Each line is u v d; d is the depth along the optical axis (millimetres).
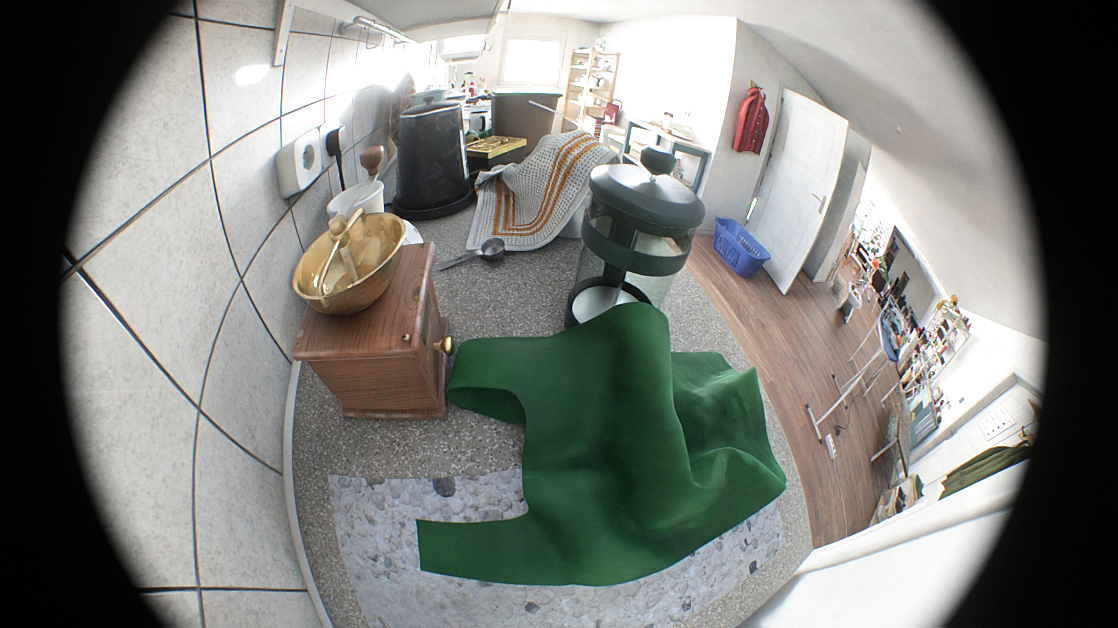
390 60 427
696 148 1784
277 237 209
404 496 202
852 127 862
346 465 206
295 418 218
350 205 166
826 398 1348
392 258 174
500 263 423
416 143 388
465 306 362
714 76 1340
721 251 2339
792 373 1489
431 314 276
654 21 1465
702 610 125
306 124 194
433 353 267
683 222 199
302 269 163
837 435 1107
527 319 358
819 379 1467
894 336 576
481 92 2589
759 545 170
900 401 754
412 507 197
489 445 254
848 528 501
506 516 208
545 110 653
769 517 194
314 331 173
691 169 2138
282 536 89
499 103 609
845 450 1013
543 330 350
